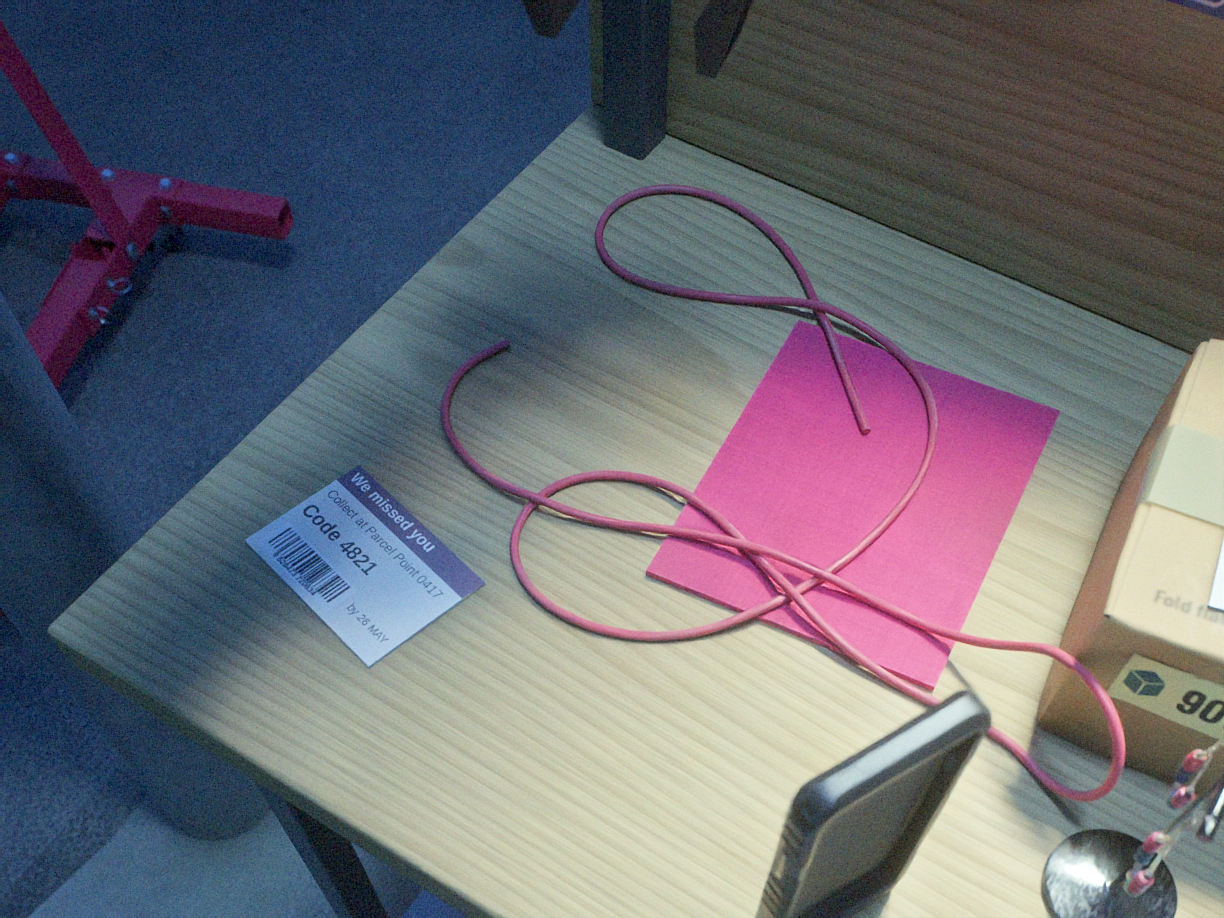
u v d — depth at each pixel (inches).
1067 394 24.57
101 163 82.00
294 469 23.83
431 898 43.41
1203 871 19.91
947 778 16.50
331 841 32.27
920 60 23.45
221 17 89.16
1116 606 18.01
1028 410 24.18
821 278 26.10
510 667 21.75
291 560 22.73
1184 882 19.82
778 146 26.76
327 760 20.93
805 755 20.91
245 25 88.71
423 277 26.19
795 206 27.12
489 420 24.36
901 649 21.69
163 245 76.75
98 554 40.67
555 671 21.71
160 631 22.14
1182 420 19.65
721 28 17.33
